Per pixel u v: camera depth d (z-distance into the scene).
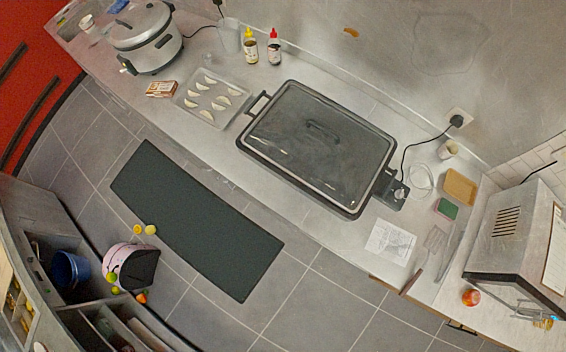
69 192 1.688
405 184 0.865
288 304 1.503
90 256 1.418
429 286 0.740
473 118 0.722
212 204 1.710
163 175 1.769
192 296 1.493
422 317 1.461
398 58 0.742
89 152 1.821
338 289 1.543
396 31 0.655
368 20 0.683
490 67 0.530
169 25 0.874
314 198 0.772
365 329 1.444
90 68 1.041
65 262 1.280
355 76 0.948
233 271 1.562
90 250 1.434
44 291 0.687
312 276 1.571
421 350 1.367
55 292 0.756
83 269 1.286
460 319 0.690
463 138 0.831
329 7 0.723
